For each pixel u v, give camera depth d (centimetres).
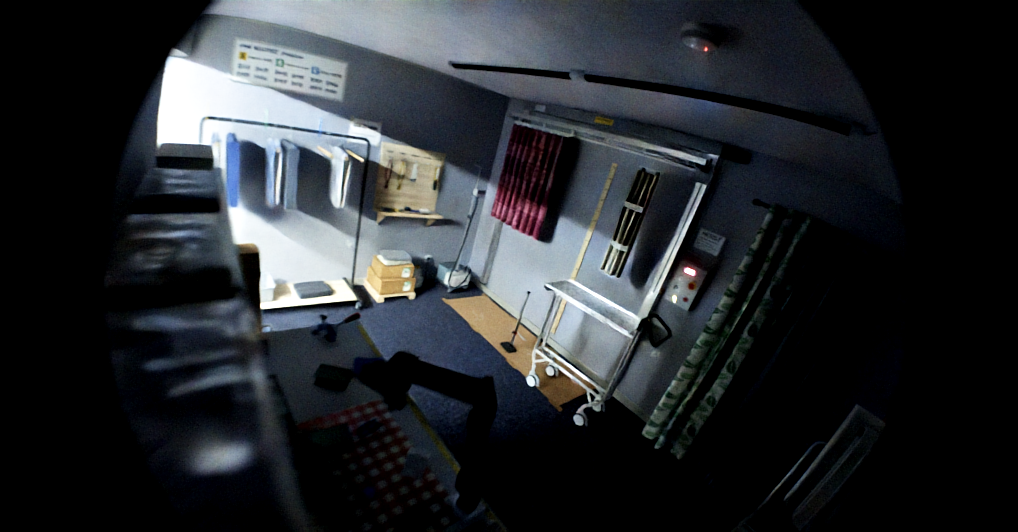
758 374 238.0
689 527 213.6
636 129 283.4
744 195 237.7
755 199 220.5
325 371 134.1
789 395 213.9
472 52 202.4
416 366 90.0
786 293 216.1
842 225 195.0
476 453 93.0
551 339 380.2
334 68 277.9
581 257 343.8
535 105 361.4
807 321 205.5
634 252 304.5
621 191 309.2
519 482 218.3
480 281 452.4
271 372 131.0
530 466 232.1
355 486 101.0
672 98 169.5
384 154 340.7
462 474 97.0
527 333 392.7
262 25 231.0
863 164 137.8
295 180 255.2
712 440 263.7
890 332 176.2
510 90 337.8
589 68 163.7
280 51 247.1
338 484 99.8
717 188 250.9
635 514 215.4
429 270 444.7
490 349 345.1
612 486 232.7
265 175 272.5
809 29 58.0
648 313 290.0
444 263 438.5
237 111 249.1
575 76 173.7
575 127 309.8
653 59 120.4
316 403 124.8
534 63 188.1
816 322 202.6
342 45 274.0
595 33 112.7
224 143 253.4
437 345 327.9
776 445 216.7
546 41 139.3
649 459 264.4
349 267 374.6
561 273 365.2
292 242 324.8
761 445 221.3
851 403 194.0
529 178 354.6
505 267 428.2
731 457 236.8
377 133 328.7
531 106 365.6
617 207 313.3
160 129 218.1
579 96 255.7
